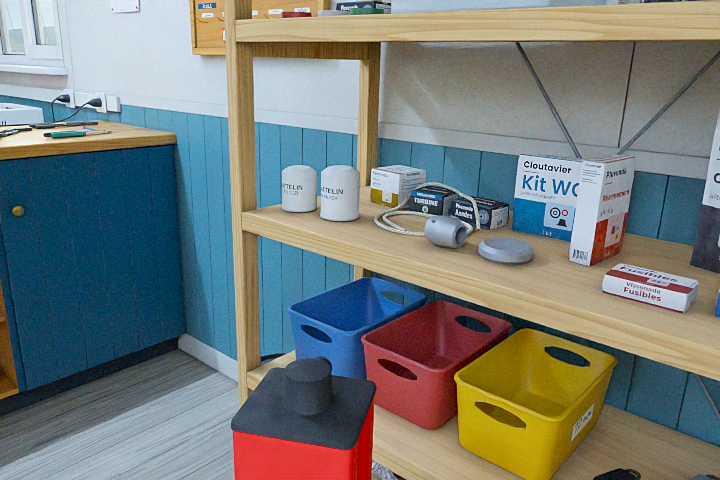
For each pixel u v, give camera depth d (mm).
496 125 1315
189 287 2334
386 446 1093
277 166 1833
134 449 1843
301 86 1696
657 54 1074
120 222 2096
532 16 741
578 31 708
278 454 306
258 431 303
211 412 2047
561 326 802
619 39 680
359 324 1549
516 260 936
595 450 1099
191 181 2169
